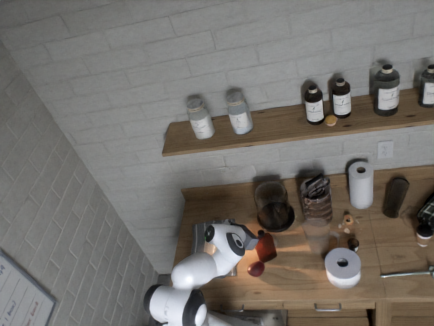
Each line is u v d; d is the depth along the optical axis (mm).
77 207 2164
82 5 1600
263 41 1622
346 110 1635
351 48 1599
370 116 1630
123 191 2415
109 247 2435
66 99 1957
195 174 2232
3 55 1768
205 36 1632
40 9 1634
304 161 2062
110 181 2361
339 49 1608
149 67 1769
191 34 1635
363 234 1898
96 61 1780
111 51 1735
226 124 1850
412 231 1842
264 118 1806
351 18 1510
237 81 1767
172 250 2822
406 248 1791
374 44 1576
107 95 1913
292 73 1706
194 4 1543
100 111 1985
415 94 1651
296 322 2368
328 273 1747
